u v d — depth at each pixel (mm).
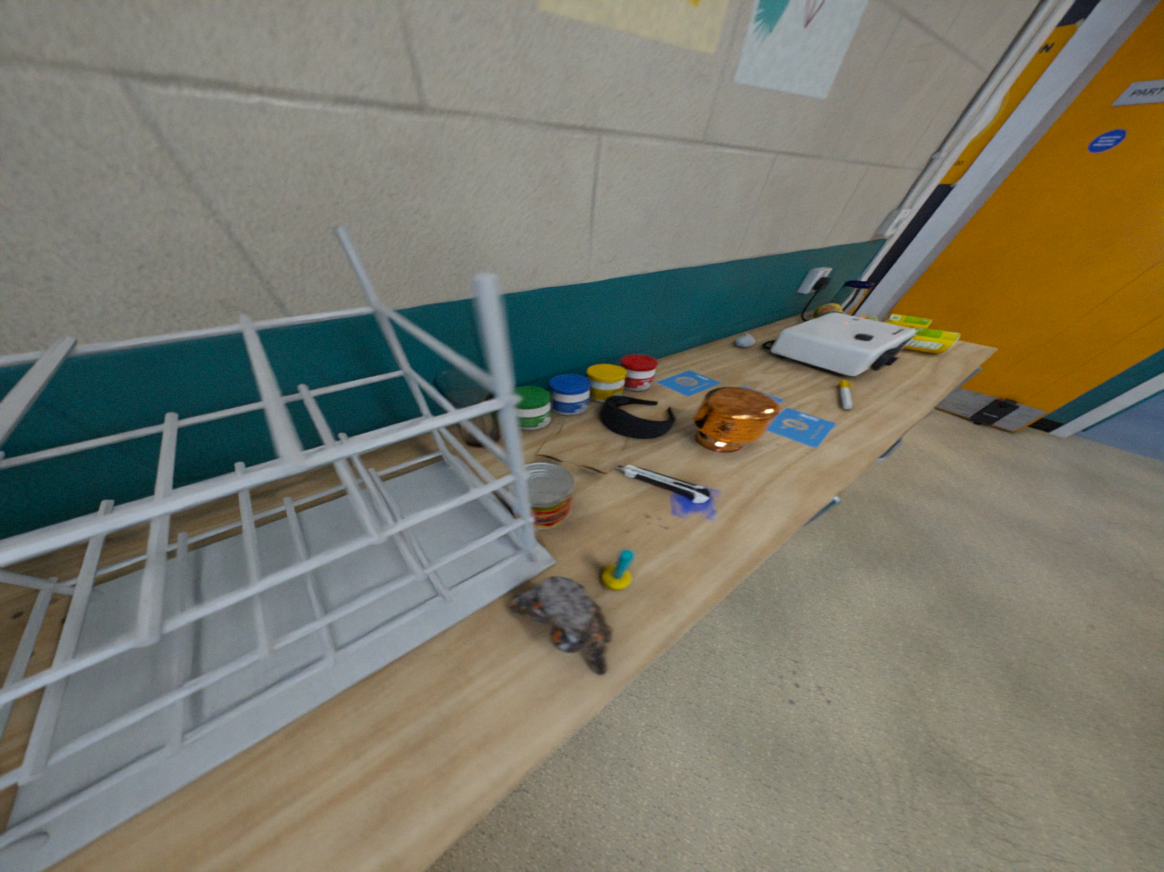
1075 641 1032
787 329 860
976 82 854
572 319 635
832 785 774
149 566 177
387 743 275
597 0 347
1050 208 1475
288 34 262
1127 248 1392
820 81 577
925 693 919
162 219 289
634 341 794
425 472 525
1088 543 1325
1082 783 783
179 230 298
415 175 363
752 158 611
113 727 188
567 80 380
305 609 354
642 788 765
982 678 950
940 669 966
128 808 241
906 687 929
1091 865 687
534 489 406
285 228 335
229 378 394
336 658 281
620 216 540
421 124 338
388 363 491
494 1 309
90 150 249
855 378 826
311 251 358
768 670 957
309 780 257
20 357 219
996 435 1910
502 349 156
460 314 501
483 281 129
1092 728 864
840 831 718
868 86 651
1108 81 1254
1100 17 1230
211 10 238
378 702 296
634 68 409
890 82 677
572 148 431
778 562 1235
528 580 390
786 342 868
